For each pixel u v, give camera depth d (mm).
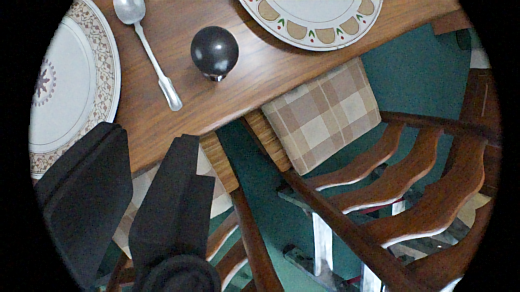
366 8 311
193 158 58
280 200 1184
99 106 243
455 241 549
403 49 1245
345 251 1367
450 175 382
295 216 1224
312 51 320
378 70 1218
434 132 488
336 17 310
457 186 354
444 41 1333
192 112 290
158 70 263
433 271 251
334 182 539
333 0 306
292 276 1290
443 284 225
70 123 243
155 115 278
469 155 382
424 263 268
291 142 586
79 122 243
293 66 316
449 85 1399
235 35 288
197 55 192
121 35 252
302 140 593
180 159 52
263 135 624
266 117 581
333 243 1328
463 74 1432
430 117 517
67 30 223
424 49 1290
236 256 407
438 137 474
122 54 256
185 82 282
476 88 1367
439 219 323
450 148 1493
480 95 1329
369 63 1196
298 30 291
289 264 1269
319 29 301
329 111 596
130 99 267
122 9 242
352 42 308
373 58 1198
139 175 493
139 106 271
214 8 276
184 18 268
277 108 561
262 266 339
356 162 579
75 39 229
